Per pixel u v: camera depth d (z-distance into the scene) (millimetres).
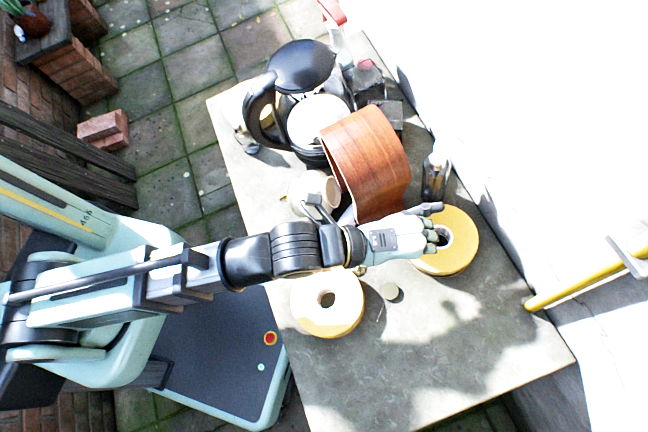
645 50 296
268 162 910
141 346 790
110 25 2664
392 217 585
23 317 617
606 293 481
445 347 680
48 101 2100
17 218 706
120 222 877
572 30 355
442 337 687
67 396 1421
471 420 1351
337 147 587
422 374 670
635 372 494
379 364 690
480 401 639
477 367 658
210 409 1287
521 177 560
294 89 664
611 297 475
